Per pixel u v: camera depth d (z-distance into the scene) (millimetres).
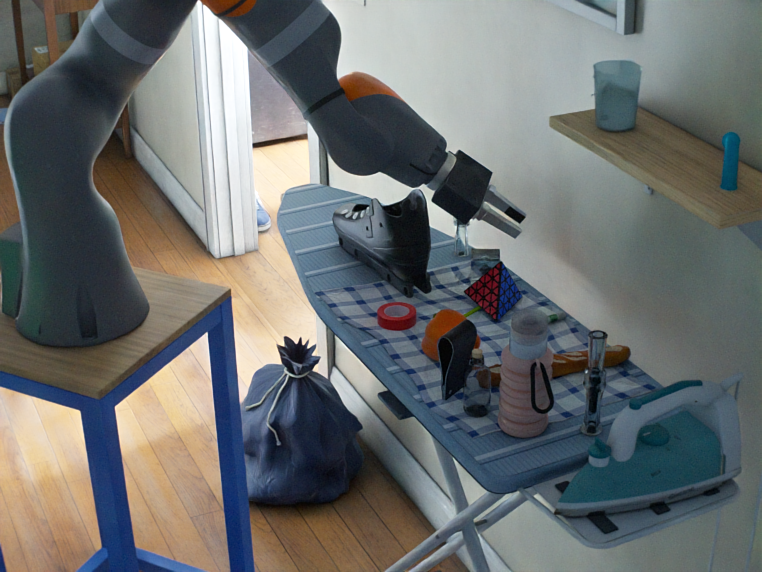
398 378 2013
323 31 1994
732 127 1799
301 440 3105
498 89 2419
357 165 2042
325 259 2393
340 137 2015
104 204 2205
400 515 3160
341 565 2993
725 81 1791
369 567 2984
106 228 2205
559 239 2325
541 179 2341
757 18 1695
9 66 6165
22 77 5927
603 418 1894
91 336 2236
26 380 2165
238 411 2517
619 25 1970
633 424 1687
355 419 3181
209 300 2366
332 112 2001
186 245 4575
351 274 2336
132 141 5349
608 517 1711
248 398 3201
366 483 3284
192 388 3715
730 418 1733
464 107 2563
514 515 2725
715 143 1844
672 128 1911
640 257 2092
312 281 2315
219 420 2511
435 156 2076
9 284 2307
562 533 2536
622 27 1963
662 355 2087
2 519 3164
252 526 3133
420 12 2656
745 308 1856
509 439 1853
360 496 3235
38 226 2158
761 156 1752
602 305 2232
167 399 3664
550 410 1790
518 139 2389
